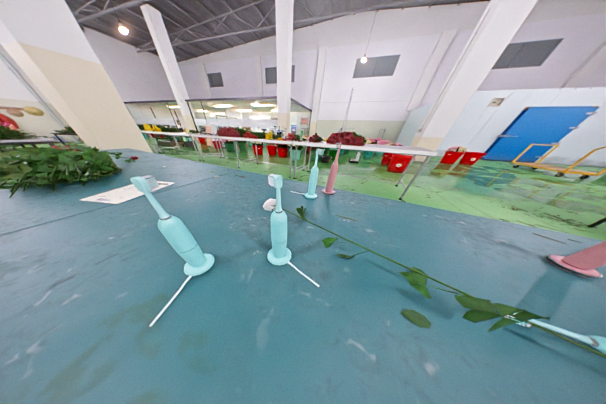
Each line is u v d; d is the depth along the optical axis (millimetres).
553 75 7012
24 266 245
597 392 141
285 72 5983
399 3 5644
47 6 1624
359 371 149
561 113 4349
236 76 11467
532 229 388
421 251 303
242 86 11757
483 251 309
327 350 162
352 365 152
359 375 146
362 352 162
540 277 255
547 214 1699
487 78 7681
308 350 162
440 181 2779
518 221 1544
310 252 292
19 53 1621
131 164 892
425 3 6903
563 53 6606
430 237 345
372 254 292
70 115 2006
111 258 265
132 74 10173
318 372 147
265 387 138
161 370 145
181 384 138
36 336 166
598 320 197
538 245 331
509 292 229
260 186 617
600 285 245
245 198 507
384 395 136
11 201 441
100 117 2162
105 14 6701
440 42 7380
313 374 146
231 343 165
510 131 4890
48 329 171
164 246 295
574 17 6069
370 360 156
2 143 1703
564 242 343
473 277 251
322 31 8583
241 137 2874
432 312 200
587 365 158
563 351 167
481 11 6644
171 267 251
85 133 2153
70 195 488
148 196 154
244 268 254
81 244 293
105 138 2258
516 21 2823
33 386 134
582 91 4081
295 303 205
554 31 6376
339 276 245
